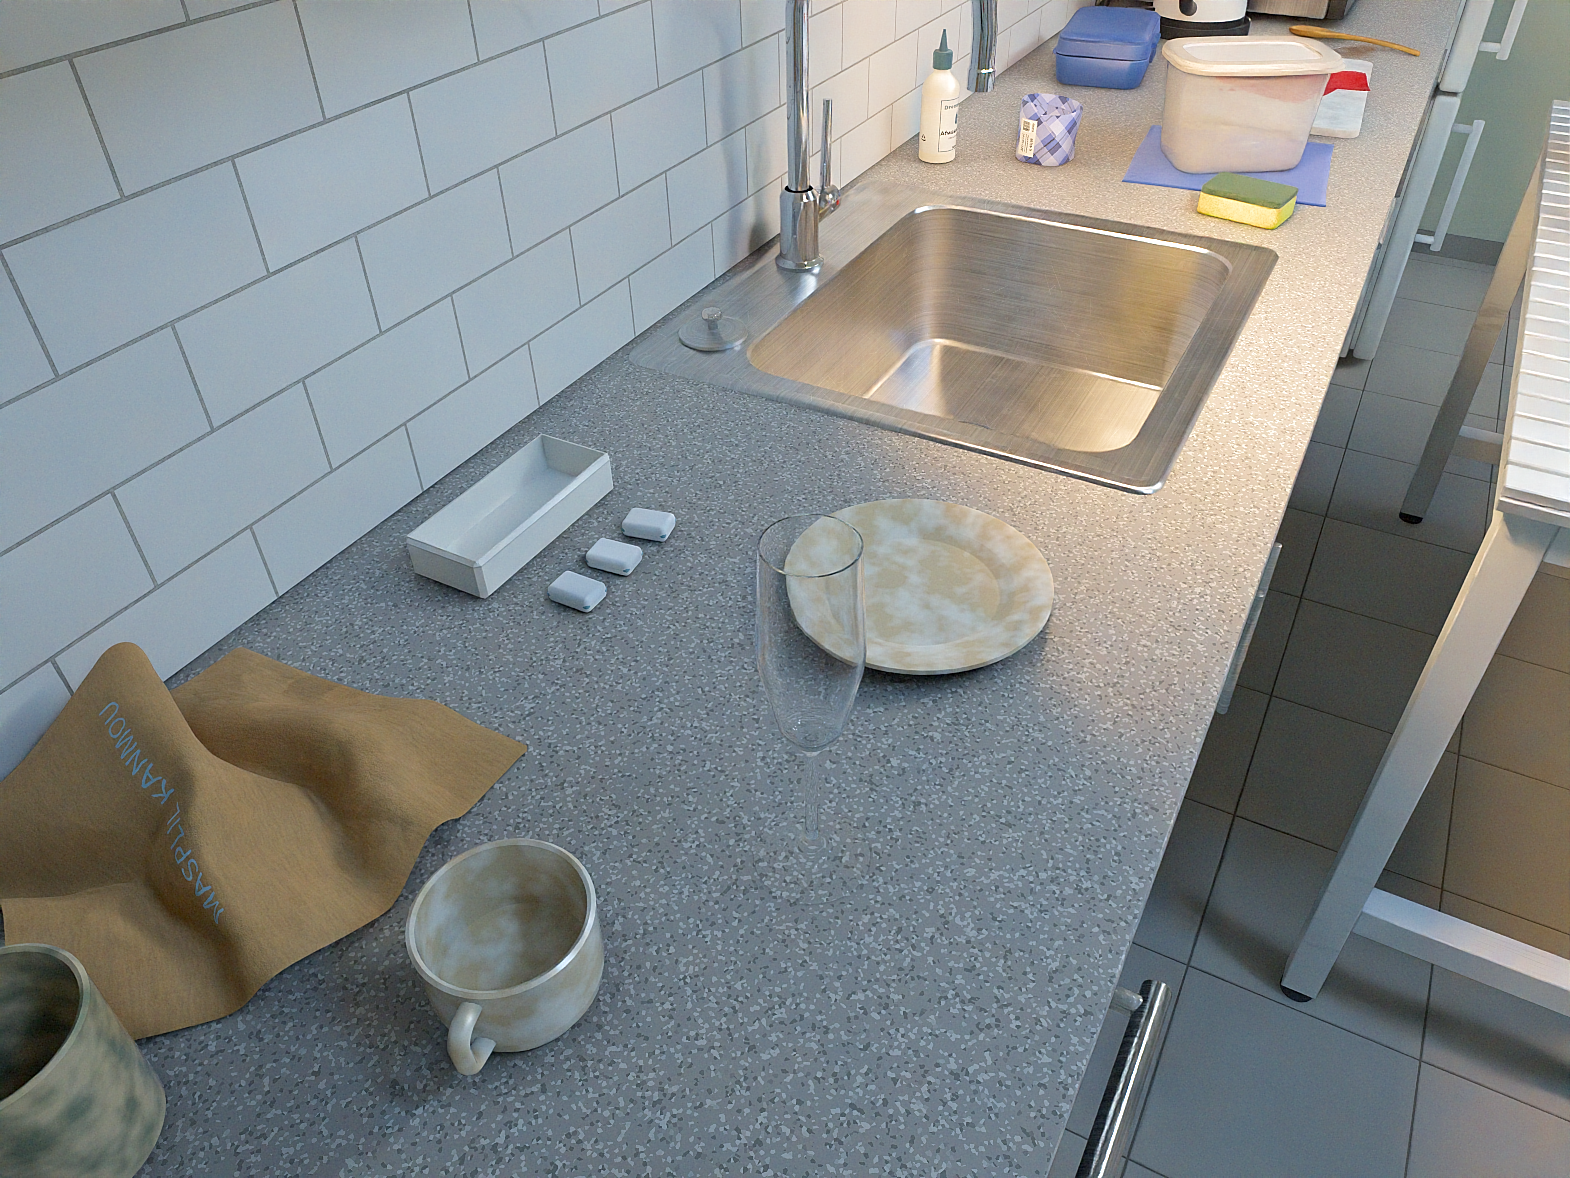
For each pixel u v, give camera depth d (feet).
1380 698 6.471
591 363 3.470
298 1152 1.652
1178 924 5.350
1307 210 4.365
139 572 2.304
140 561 2.298
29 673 2.156
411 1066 1.753
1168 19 6.318
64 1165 1.505
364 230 2.553
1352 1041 4.873
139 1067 1.625
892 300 4.449
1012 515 2.847
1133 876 1.999
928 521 2.759
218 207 2.219
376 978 1.873
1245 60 4.431
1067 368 4.559
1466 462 8.332
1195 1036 4.912
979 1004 1.815
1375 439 8.598
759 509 2.890
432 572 2.660
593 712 2.342
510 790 2.184
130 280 2.104
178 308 2.208
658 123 3.407
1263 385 3.326
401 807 2.048
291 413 2.525
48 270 1.967
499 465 2.866
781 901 1.975
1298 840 5.710
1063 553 2.722
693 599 2.618
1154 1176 4.459
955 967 1.868
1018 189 4.592
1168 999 2.593
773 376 3.410
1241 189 4.263
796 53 3.570
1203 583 2.624
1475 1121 4.590
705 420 3.236
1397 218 8.580
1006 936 1.911
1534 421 3.579
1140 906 1.951
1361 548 7.555
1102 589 2.615
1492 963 4.353
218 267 2.258
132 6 1.957
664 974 1.869
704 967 1.878
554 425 3.233
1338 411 8.927
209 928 1.901
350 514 2.774
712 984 1.853
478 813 2.141
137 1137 1.607
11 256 1.906
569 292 3.272
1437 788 5.949
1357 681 6.582
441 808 2.094
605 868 2.037
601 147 3.204
